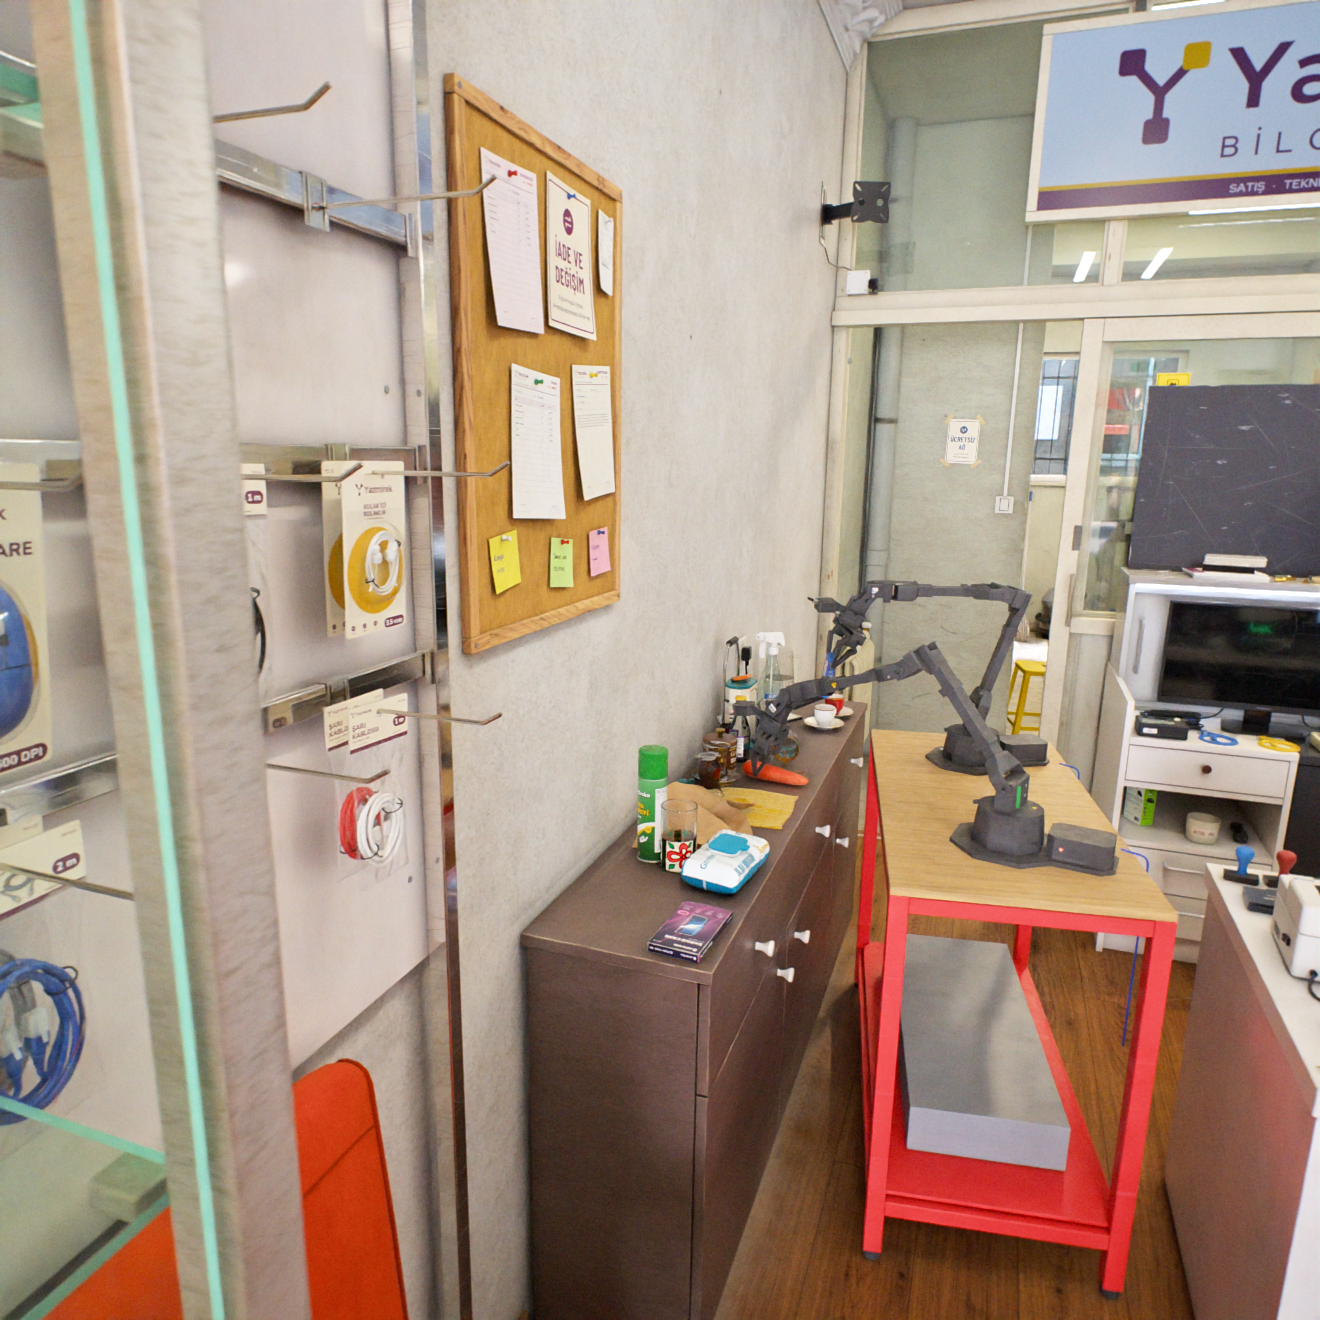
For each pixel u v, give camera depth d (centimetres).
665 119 175.5
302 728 93.7
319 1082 93.3
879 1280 177.3
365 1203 96.8
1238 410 305.8
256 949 30.1
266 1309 32.1
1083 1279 178.2
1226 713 302.8
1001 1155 186.9
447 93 109.7
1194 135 296.5
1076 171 309.4
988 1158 187.5
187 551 26.2
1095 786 337.6
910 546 474.7
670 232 183.2
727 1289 174.9
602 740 173.5
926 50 355.0
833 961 269.4
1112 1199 171.1
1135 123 301.2
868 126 385.2
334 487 89.3
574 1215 155.7
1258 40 286.2
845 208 308.7
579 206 142.7
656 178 173.9
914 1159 187.8
